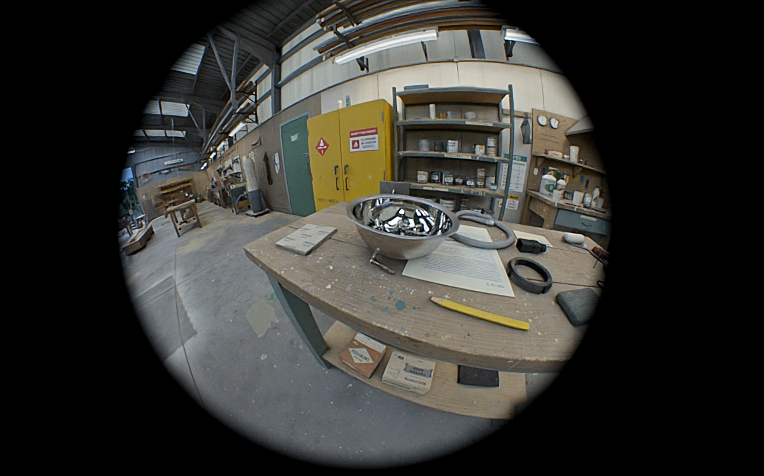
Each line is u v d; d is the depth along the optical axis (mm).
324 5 1280
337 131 1598
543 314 123
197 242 2205
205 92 2886
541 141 950
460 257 294
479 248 316
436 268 272
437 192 1831
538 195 991
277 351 756
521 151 1142
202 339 654
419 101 1447
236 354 654
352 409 468
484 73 1002
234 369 551
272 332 890
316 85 2249
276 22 1452
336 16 1083
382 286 244
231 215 3890
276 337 857
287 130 2672
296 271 283
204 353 562
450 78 1220
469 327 151
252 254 340
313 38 1764
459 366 491
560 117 702
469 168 1535
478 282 220
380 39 999
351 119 1468
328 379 627
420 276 256
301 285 248
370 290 237
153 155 4344
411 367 468
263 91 2937
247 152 3785
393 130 1569
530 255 256
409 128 1651
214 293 1136
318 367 694
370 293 231
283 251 353
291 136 2679
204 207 5842
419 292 224
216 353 603
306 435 311
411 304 204
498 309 163
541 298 149
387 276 266
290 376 613
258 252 347
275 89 2565
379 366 565
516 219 1406
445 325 163
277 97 2687
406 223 391
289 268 292
